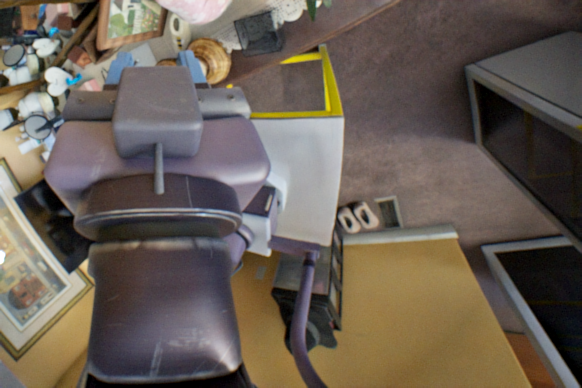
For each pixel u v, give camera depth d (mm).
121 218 56
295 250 347
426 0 602
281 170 515
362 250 807
